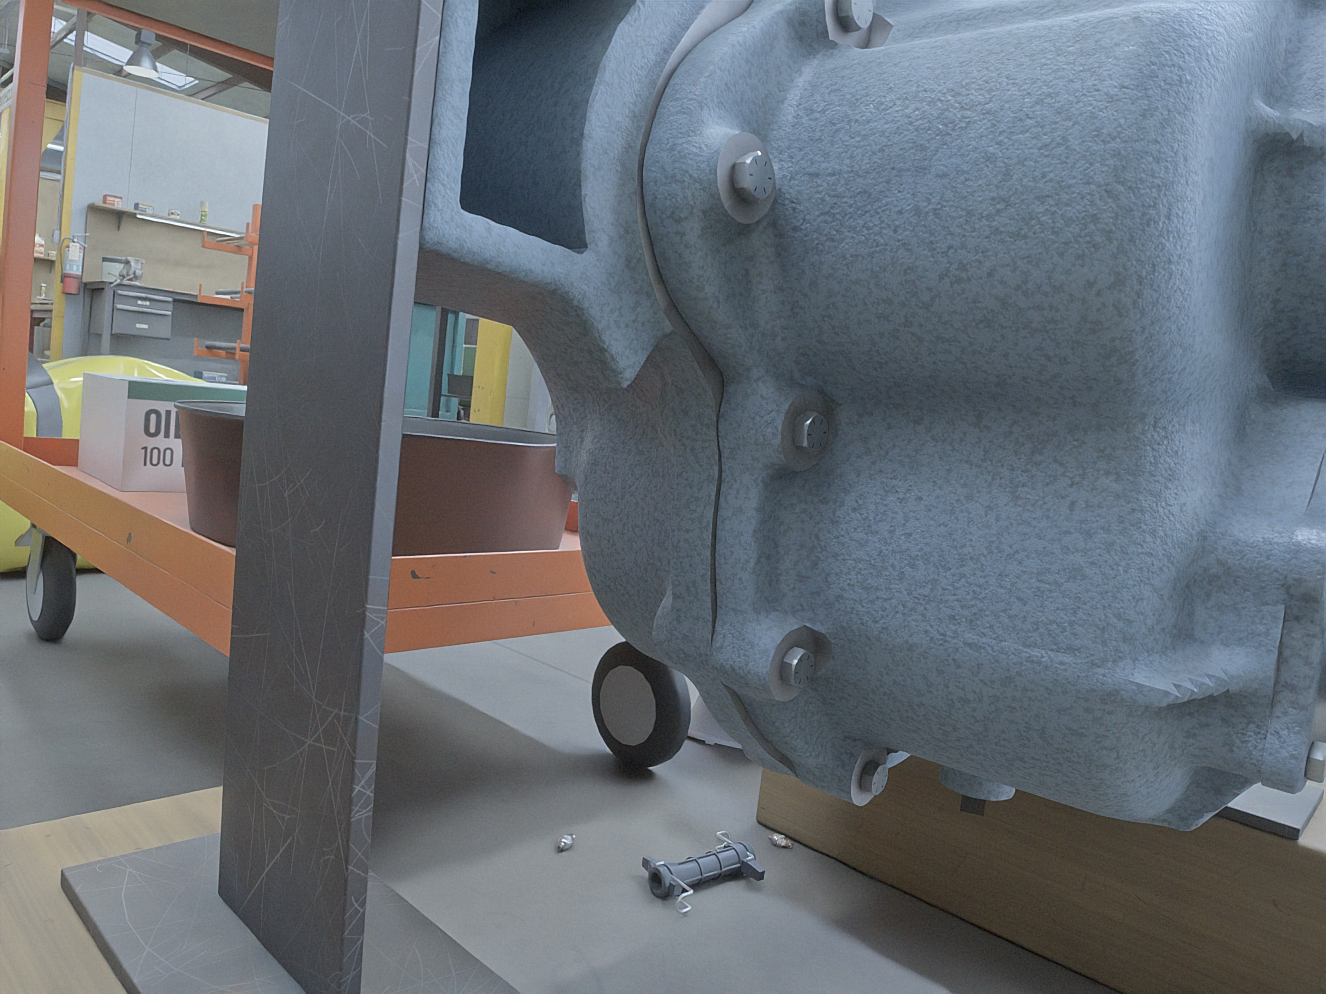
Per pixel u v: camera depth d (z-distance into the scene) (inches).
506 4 15.39
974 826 26.43
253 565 12.74
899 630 13.92
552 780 33.64
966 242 11.37
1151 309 10.56
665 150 12.28
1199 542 11.91
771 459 14.03
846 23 13.31
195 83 623.58
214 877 14.13
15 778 28.45
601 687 36.45
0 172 398.84
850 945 24.81
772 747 16.90
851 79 12.67
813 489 14.78
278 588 12.20
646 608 17.82
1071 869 24.50
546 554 27.56
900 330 12.60
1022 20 12.17
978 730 13.79
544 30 13.61
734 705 15.87
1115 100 10.15
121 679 38.49
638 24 12.36
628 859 28.34
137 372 58.00
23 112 40.19
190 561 23.91
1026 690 12.80
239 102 645.85
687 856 28.96
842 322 13.12
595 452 18.41
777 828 31.24
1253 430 12.84
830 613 14.71
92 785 28.73
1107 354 11.04
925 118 11.64
